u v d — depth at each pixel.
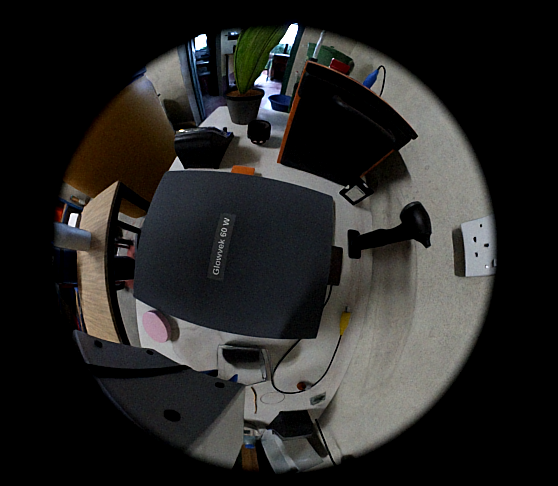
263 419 0.172
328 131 0.154
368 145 0.150
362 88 0.054
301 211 0.244
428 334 0.091
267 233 0.229
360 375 0.199
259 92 0.197
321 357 0.230
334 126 0.140
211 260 0.208
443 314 0.075
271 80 1.558
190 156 0.197
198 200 0.217
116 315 0.196
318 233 0.244
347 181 0.271
